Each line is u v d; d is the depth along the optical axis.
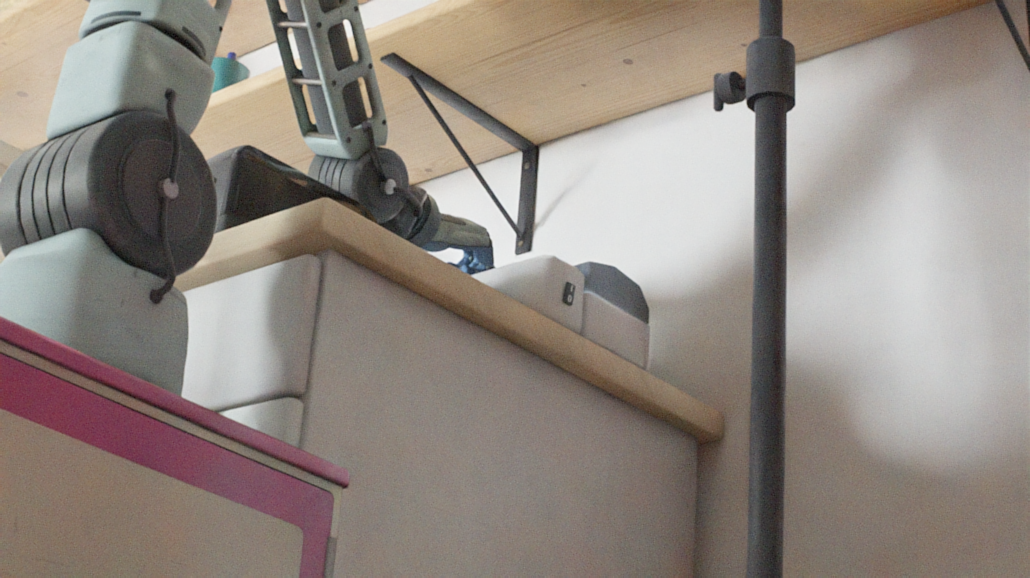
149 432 1.010
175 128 1.241
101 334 1.147
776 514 1.138
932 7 1.745
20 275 1.165
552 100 1.992
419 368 1.425
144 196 1.211
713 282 1.841
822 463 1.665
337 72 1.616
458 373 1.464
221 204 1.476
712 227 1.870
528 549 1.489
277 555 1.079
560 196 2.044
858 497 1.624
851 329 1.701
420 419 1.412
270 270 1.379
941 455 1.581
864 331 1.690
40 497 0.930
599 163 2.021
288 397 1.308
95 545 0.956
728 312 1.812
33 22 2.554
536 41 1.872
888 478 1.610
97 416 0.978
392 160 1.678
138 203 1.205
